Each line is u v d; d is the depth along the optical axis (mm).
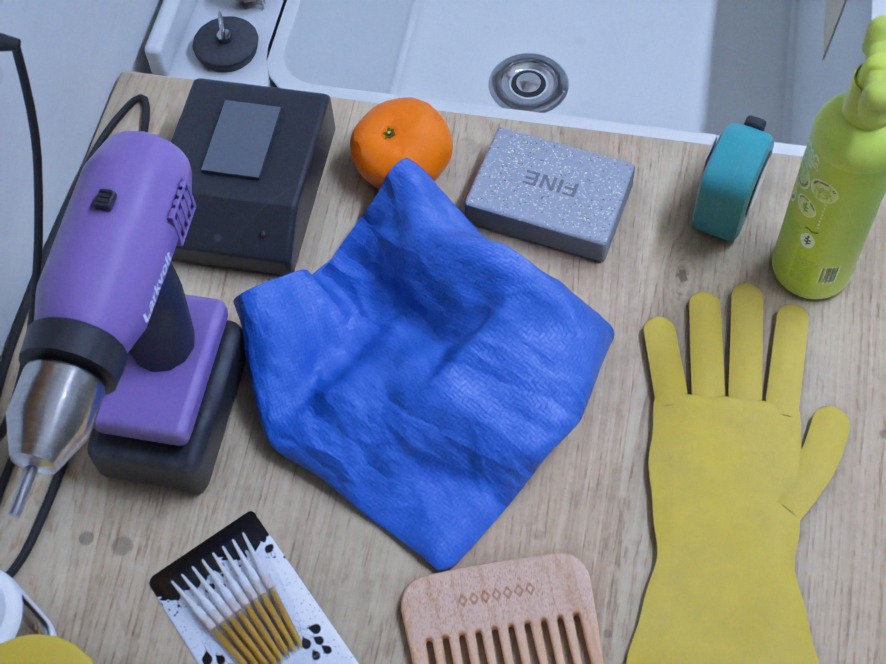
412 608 798
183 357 824
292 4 1125
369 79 1382
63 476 862
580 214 922
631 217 949
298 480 853
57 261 702
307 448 842
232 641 799
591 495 839
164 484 843
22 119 901
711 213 908
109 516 846
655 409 861
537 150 953
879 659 778
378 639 797
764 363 883
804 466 834
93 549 835
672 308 908
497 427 824
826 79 1251
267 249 916
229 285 933
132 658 797
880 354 882
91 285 690
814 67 1330
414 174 922
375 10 1376
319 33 1191
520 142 957
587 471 848
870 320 896
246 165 928
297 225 921
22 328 922
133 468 830
